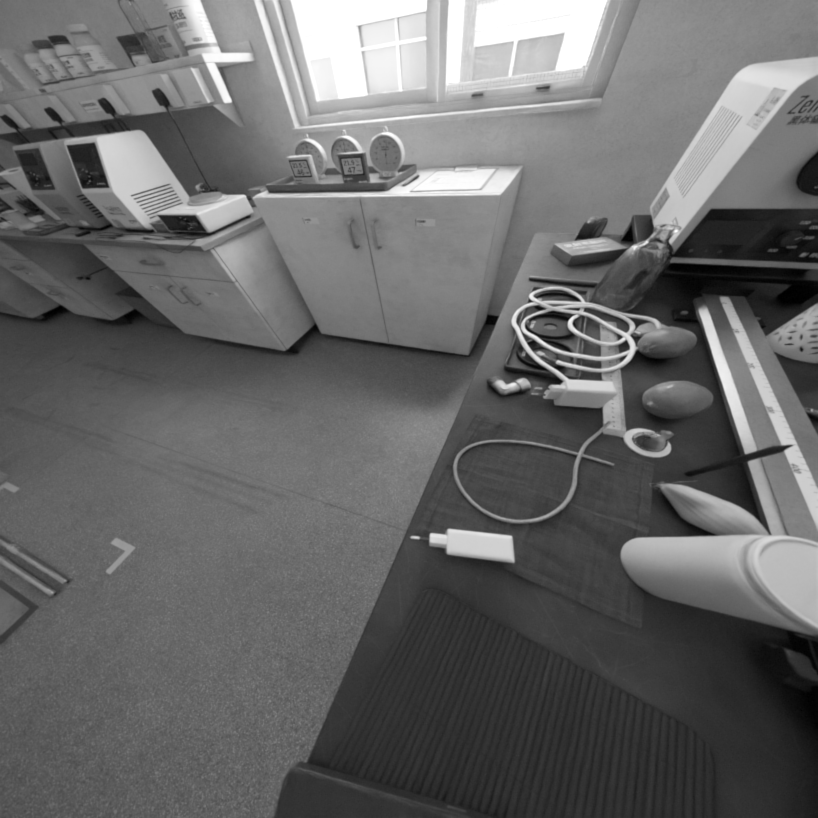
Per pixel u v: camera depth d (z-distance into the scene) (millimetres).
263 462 1250
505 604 267
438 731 217
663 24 716
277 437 1335
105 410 1566
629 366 453
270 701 754
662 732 207
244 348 1838
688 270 525
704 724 210
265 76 1050
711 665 230
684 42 728
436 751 211
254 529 1059
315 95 1107
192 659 826
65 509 1185
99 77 1024
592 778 197
